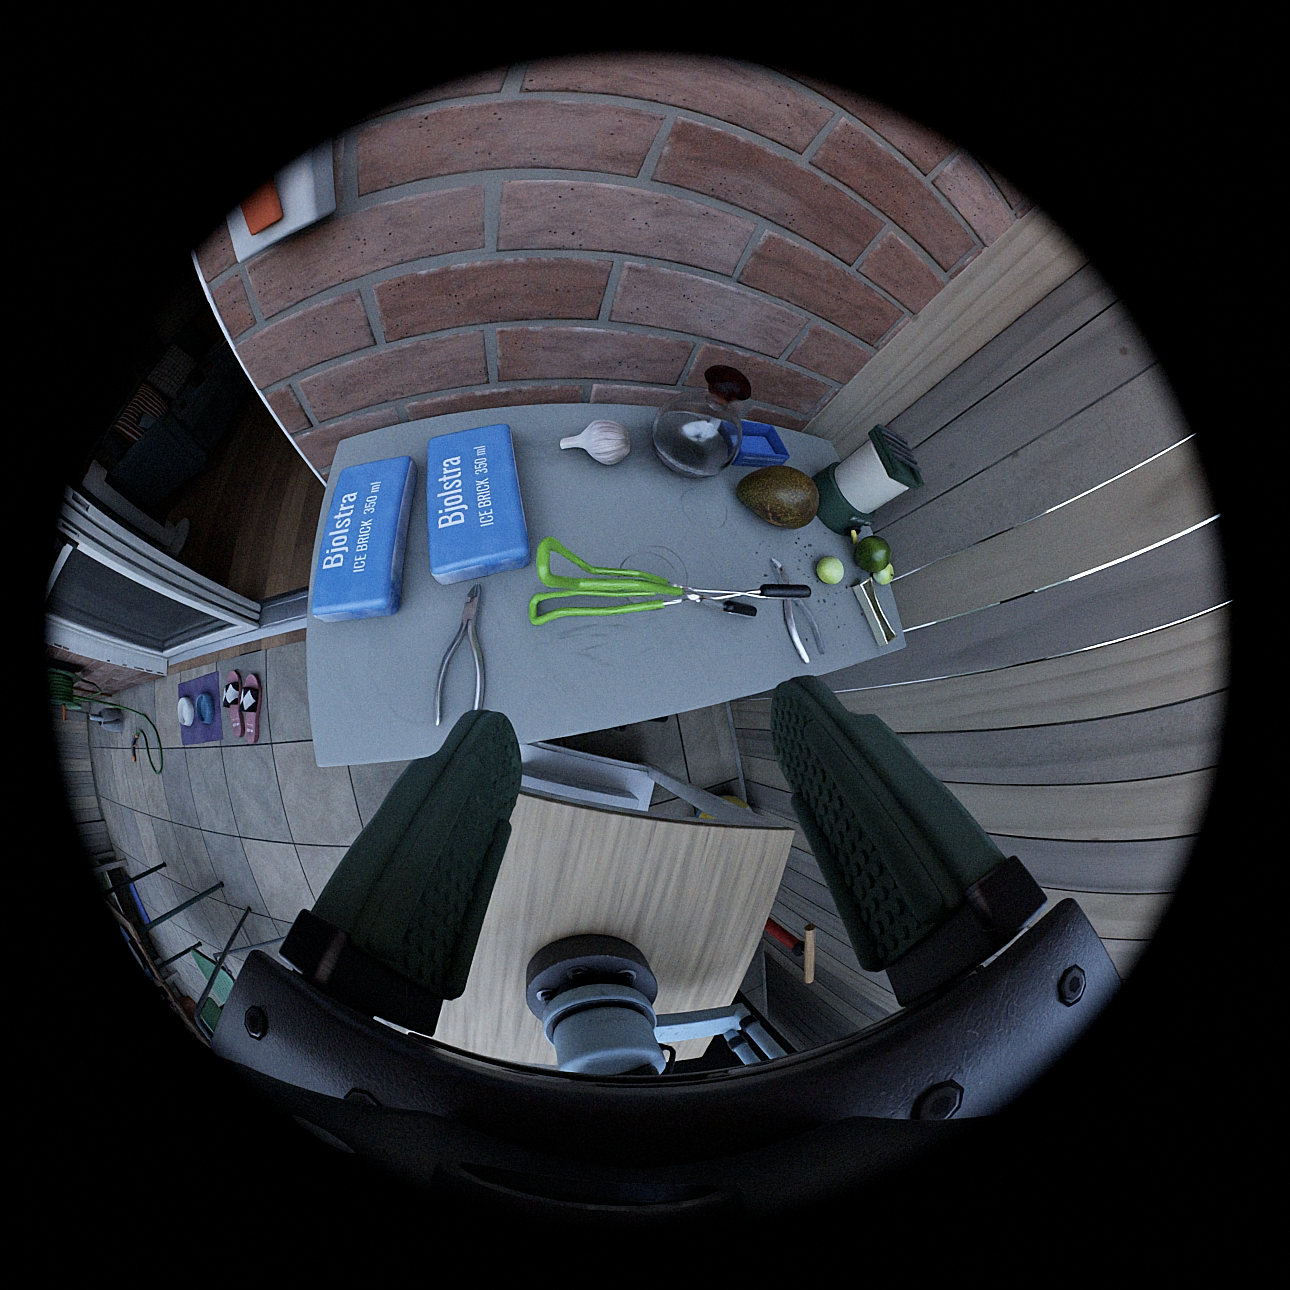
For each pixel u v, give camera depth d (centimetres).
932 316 18.3
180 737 51.3
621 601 31.6
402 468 24.9
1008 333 13.2
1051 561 22.1
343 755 22.0
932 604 45.0
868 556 37.8
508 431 28.7
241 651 74.8
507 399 33.2
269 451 87.2
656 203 11.6
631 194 10.5
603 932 31.1
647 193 10.5
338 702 22.8
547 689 28.3
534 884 30.7
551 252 15.8
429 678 25.8
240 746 67.8
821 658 36.7
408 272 12.6
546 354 28.0
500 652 27.9
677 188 10.0
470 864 5.7
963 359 23.3
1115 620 12.3
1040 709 25.5
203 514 68.8
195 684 60.9
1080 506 15.0
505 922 28.6
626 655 30.7
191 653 61.5
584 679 29.3
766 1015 99.3
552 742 105.6
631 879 33.5
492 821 7.1
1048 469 18.4
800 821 6.7
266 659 79.2
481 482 26.7
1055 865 16.1
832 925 68.3
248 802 64.0
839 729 6.0
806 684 7.8
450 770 6.2
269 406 16.2
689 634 32.7
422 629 26.3
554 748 92.8
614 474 34.2
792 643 35.8
